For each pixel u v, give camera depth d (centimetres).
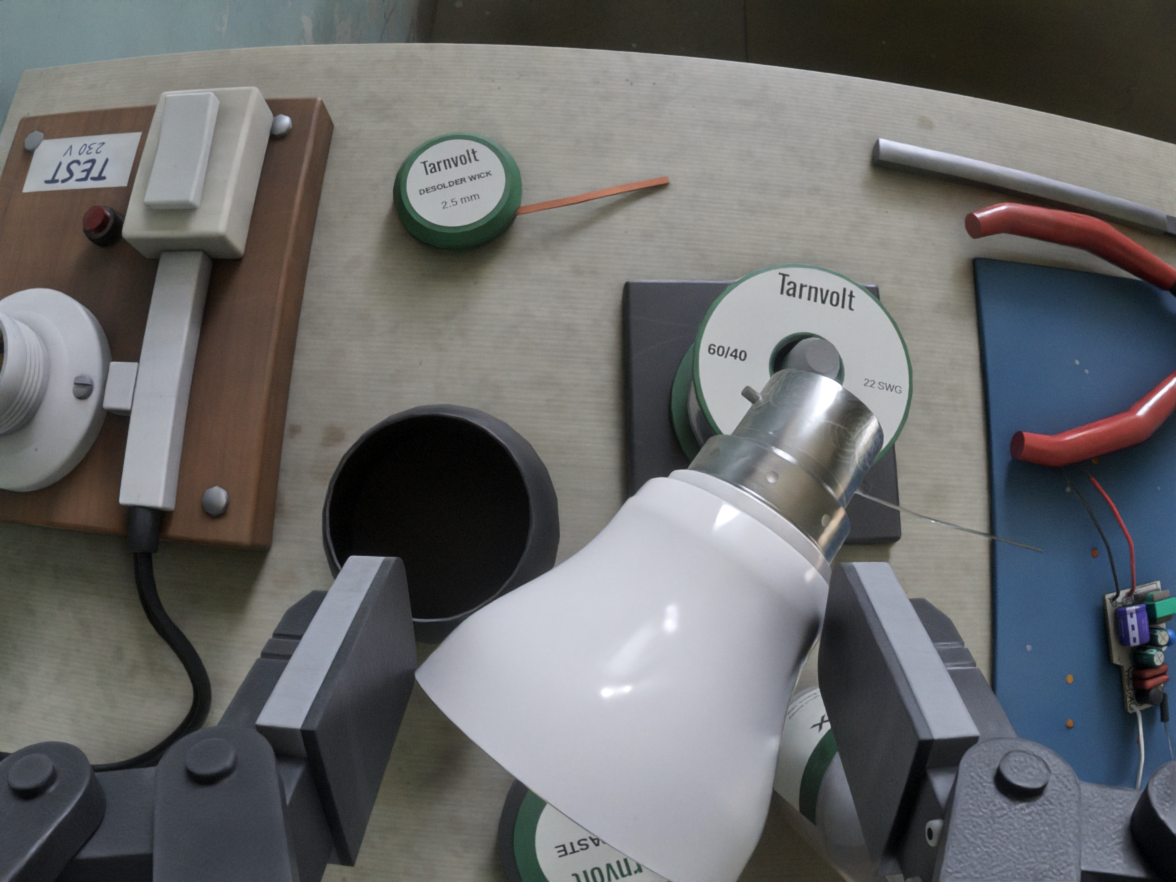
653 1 113.8
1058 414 23.5
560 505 22.6
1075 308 24.2
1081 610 22.3
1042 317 24.1
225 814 6.1
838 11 115.3
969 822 6.0
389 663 10.1
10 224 21.6
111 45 33.4
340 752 8.0
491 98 25.0
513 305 23.6
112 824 6.3
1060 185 24.8
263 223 21.9
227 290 21.5
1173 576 22.6
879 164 24.9
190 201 19.5
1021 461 23.1
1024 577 22.4
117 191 22.0
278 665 8.8
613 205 24.4
